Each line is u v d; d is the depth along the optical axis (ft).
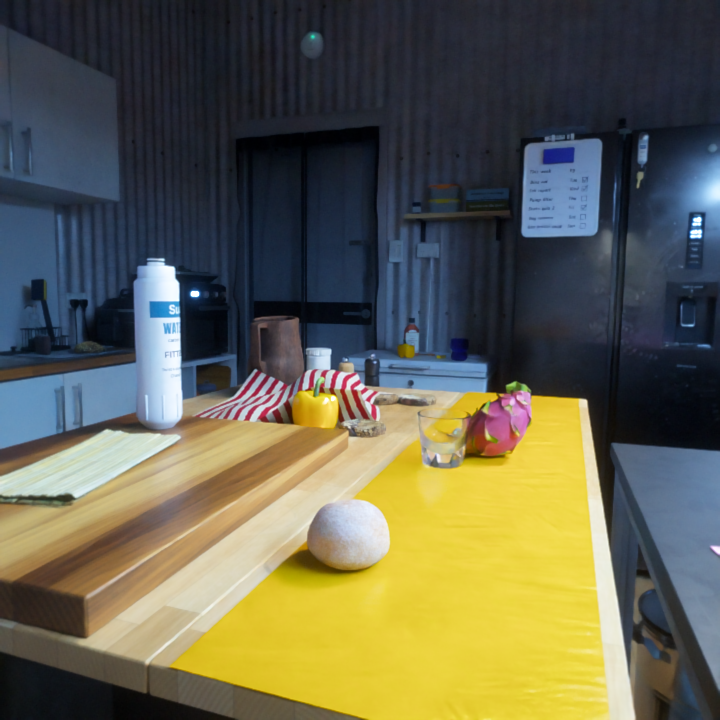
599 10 9.206
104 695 1.351
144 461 2.318
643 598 4.676
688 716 4.111
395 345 10.829
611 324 7.677
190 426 2.934
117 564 1.438
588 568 1.645
